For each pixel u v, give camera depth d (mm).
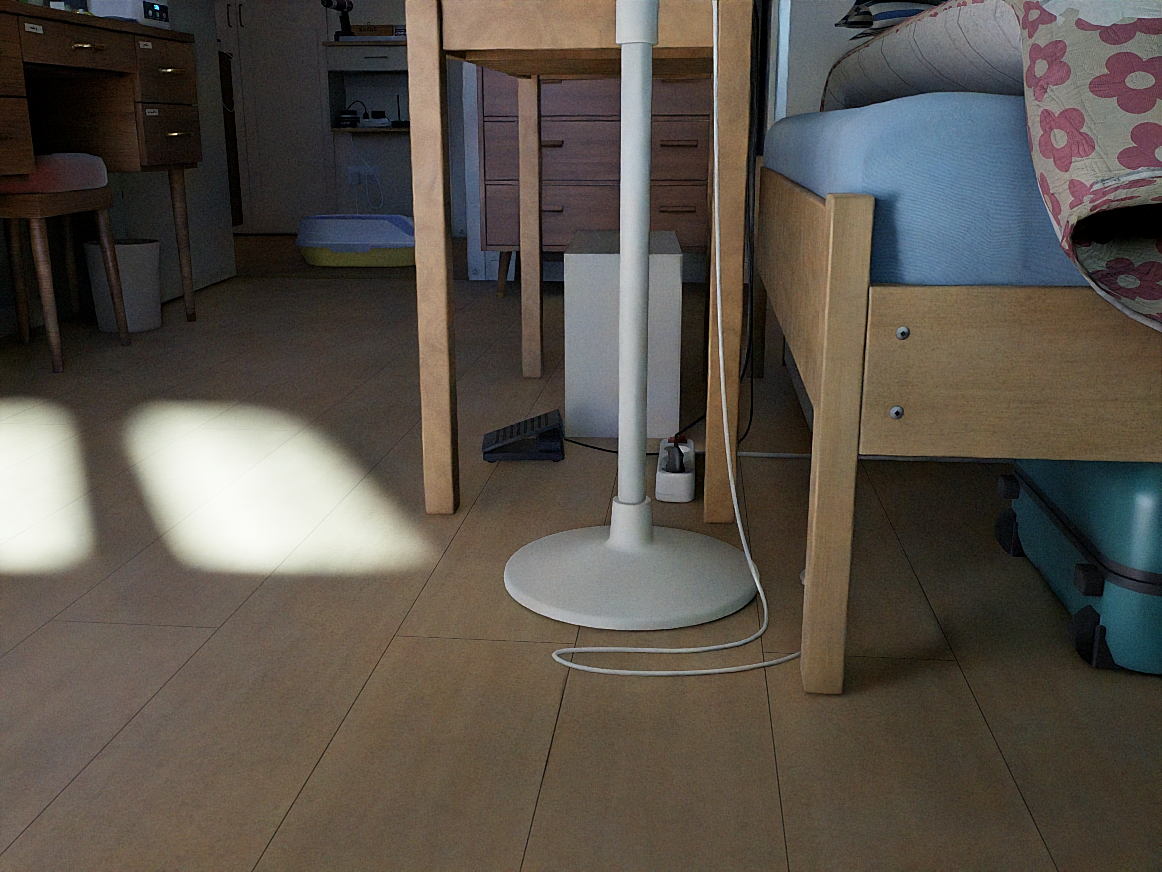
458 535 1493
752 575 1310
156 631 1211
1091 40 865
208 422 2075
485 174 3458
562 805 897
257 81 5504
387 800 904
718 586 1266
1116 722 1019
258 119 5552
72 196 2542
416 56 1414
